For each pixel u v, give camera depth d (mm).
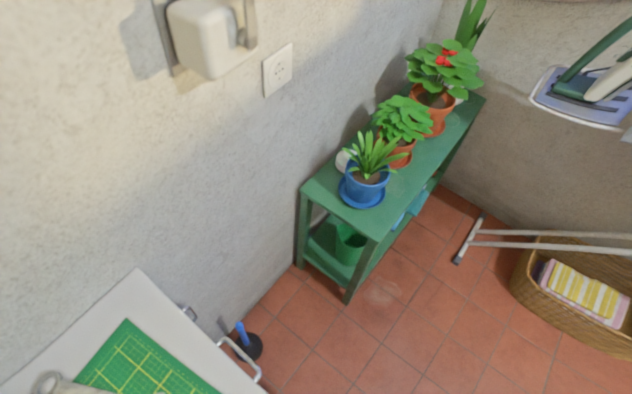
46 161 403
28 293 485
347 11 753
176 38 430
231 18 406
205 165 666
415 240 1642
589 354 1349
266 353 1368
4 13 302
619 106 908
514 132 1358
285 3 584
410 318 1439
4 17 303
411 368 1328
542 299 1330
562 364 1323
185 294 905
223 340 672
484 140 1484
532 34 1099
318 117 942
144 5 391
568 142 1235
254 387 549
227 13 398
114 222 558
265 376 1321
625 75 857
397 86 1345
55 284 522
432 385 1289
